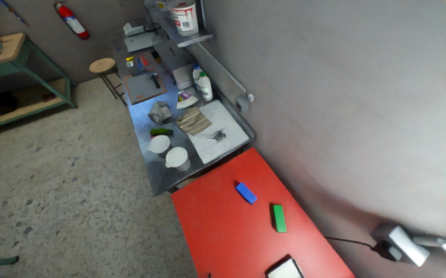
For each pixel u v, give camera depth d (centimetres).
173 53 122.2
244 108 86.7
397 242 37.6
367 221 49.0
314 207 74.1
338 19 31.5
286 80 52.2
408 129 29.6
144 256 136.6
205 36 81.4
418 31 23.3
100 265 134.0
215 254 63.8
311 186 68.2
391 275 50.5
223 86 108.8
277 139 75.7
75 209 160.4
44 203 164.8
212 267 61.5
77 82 279.6
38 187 174.9
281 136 71.2
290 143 67.3
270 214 71.5
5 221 156.1
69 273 131.6
